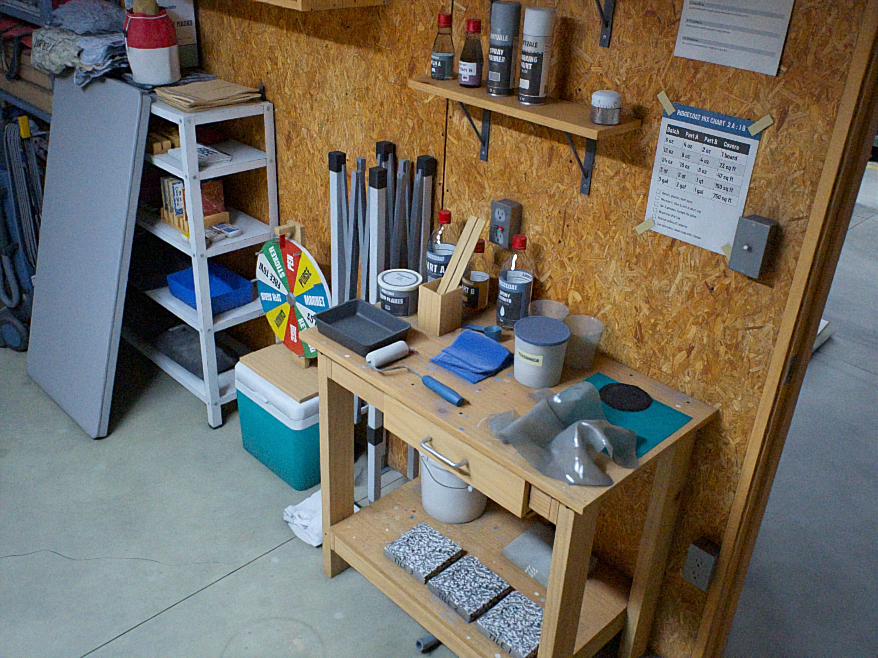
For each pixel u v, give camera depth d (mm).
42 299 3171
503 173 2116
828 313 4153
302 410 2627
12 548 2490
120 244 2742
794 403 1850
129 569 2438
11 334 3430
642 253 1890
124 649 2191
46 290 3143
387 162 2373
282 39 2600
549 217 2052
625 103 1804
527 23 1780
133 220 2744
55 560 2456
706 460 1937
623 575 2234
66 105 2942
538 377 1893
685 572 2022
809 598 2464
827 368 3669
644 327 1948
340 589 2409
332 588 2411
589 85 1855
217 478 2818
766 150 1614
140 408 3157
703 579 1988
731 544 1943
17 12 3258
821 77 1502
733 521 1919
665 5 1671
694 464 1965
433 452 1796
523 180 2075
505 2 1840
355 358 1989
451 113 2181
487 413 1810
